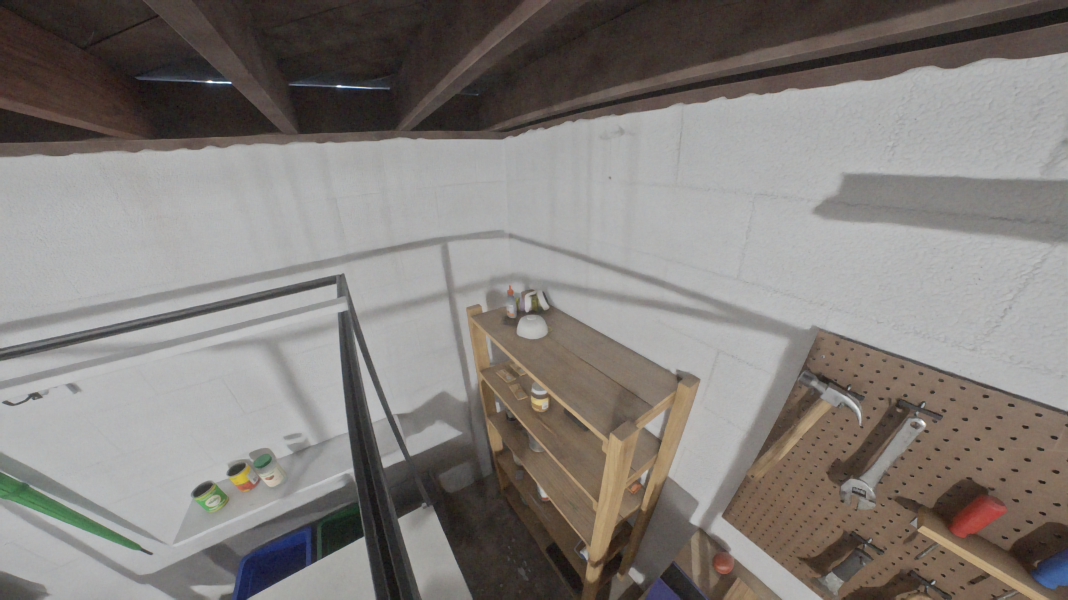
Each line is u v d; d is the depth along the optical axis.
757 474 0.622
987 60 0.276
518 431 1.446
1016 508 0.325
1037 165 0.268
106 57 0.542
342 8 0.520
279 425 1.127
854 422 0.484
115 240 0.676
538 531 1.596
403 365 1.407
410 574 0.147
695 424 0.855
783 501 0.636
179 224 0.753
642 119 0.725
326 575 0.862
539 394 1.111
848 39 0.333
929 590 0.422
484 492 1.949
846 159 0.421
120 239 0.682
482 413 1.832
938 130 0.326
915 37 0.299
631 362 0.943
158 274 0.757
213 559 1.107
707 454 0.839
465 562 1.520
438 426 1.662
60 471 0.732
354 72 0.858
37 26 0.407
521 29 0.359
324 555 1.231
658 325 0.891
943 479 0.387
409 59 0.755
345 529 1.439
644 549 1.256
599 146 0.875
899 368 0.413
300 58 0.708
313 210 0.970
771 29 0.399
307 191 0.938
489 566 1.504
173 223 0.743
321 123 0.966
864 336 0.463
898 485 0.440
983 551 0.341
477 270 1.480
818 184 0.465
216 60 0.340
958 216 0.333
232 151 0.773
